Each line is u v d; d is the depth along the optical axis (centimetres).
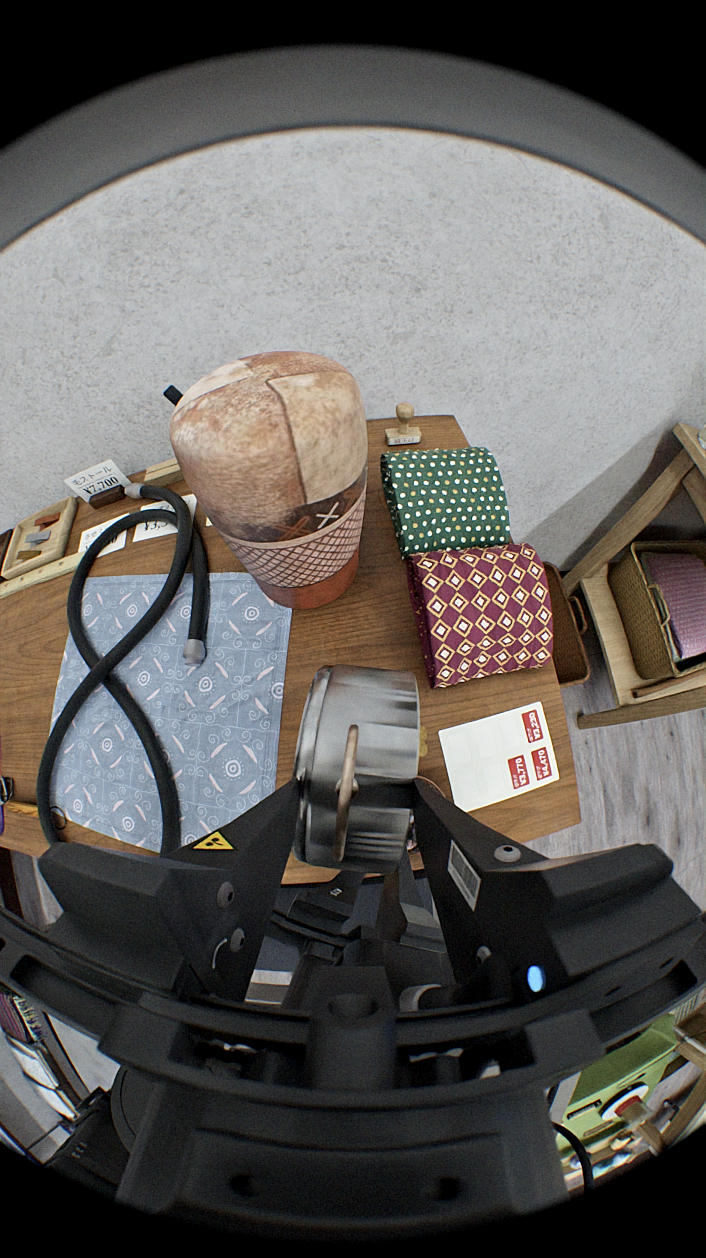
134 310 22.4
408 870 18.0
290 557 24.1
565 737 29.1
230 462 15.6
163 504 41.0
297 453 15.8
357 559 33.7
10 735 33.1
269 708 32.1
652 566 70.3
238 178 11.0
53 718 33.3
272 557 23.9
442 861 7.9
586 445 49.5
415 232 18.5
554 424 45.5
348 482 19.9
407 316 29.2
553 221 13.5
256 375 16.0
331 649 33.5
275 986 24.6
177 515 36.4
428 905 65.8
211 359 31.8
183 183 9.9
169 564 38.0
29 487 40.4
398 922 14.8
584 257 16.7
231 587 36.1
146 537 39.6
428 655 29.8
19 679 35.4
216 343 29.8
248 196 13.2
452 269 22.7
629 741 94.0
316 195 14.2
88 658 33.1
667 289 15.4
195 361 31.5
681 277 12.2
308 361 16.6
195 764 30.9
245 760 30.8
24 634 37.4
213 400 15.6
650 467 52.8
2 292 11.7
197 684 33.3
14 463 34.8
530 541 84.1
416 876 69.7
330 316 28.9
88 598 37.7
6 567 39.8
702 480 38.0
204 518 39.6
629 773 90.7
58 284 15.0
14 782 31.2
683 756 88.8
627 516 62.7
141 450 42.5
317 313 28.3
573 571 90.9
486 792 28.4
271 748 31.0
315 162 10.3
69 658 35.4
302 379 15.7
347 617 34.3
